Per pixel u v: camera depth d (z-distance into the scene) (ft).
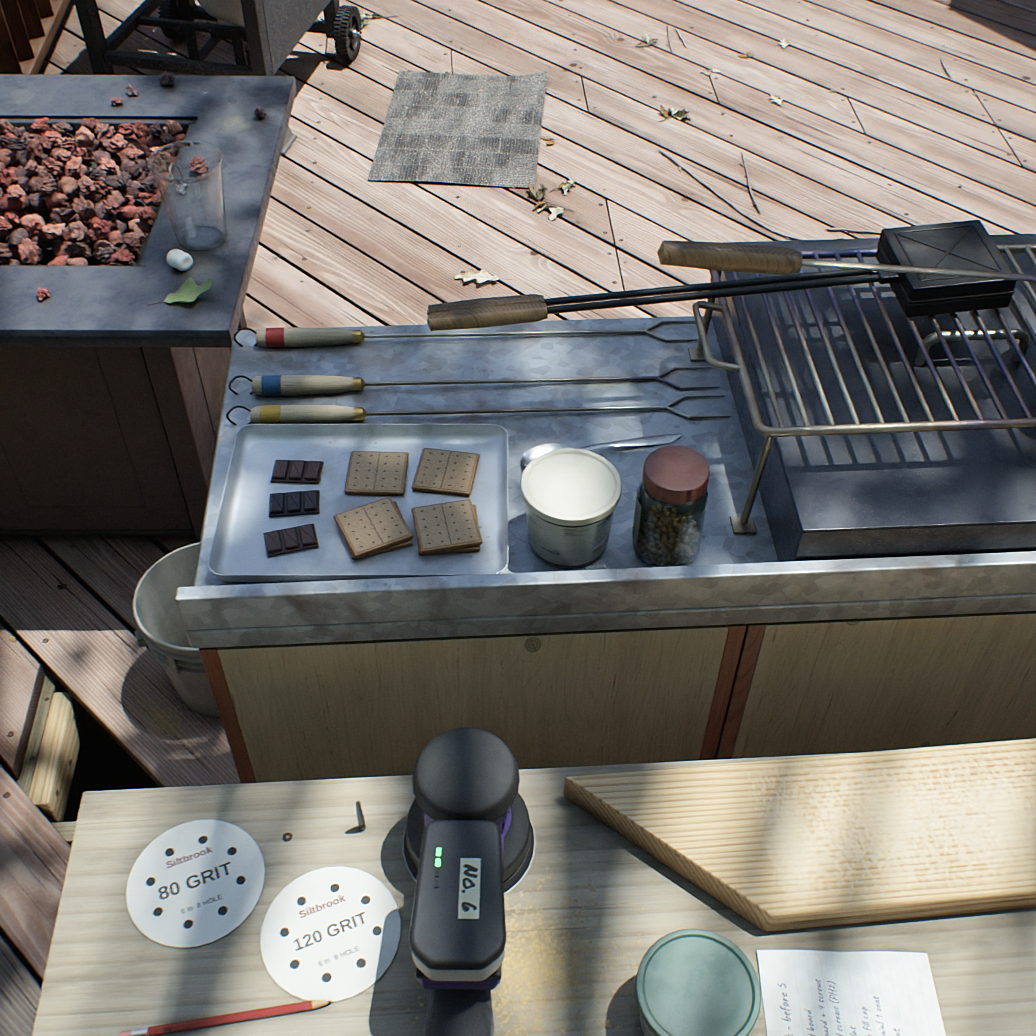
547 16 13.259
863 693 4.286
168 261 6.228
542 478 3.881
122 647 7.299
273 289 9.781
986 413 4.082
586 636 3.929
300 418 4.392
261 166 6.974
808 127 11.658
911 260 4.159
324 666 3.959
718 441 4.402
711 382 4.629
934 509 3.771
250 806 3.727
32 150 6.808
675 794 3.631
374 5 13.402
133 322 5.967
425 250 10.182
